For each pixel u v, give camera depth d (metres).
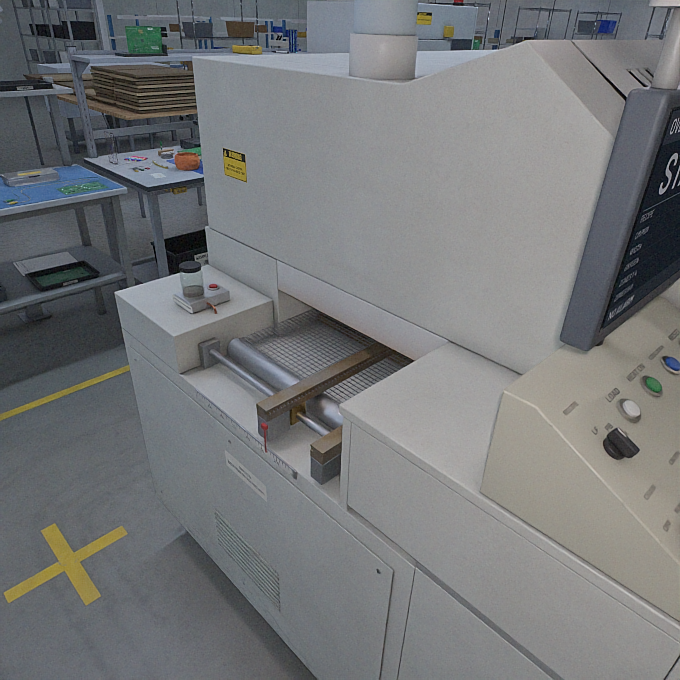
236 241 1.496
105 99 4.810
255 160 1.306
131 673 1.549
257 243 1.423
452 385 0.934
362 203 1.099
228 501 1.382
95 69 4.874
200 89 1.369
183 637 1.642
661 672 0.604
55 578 1.799
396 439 0.809
